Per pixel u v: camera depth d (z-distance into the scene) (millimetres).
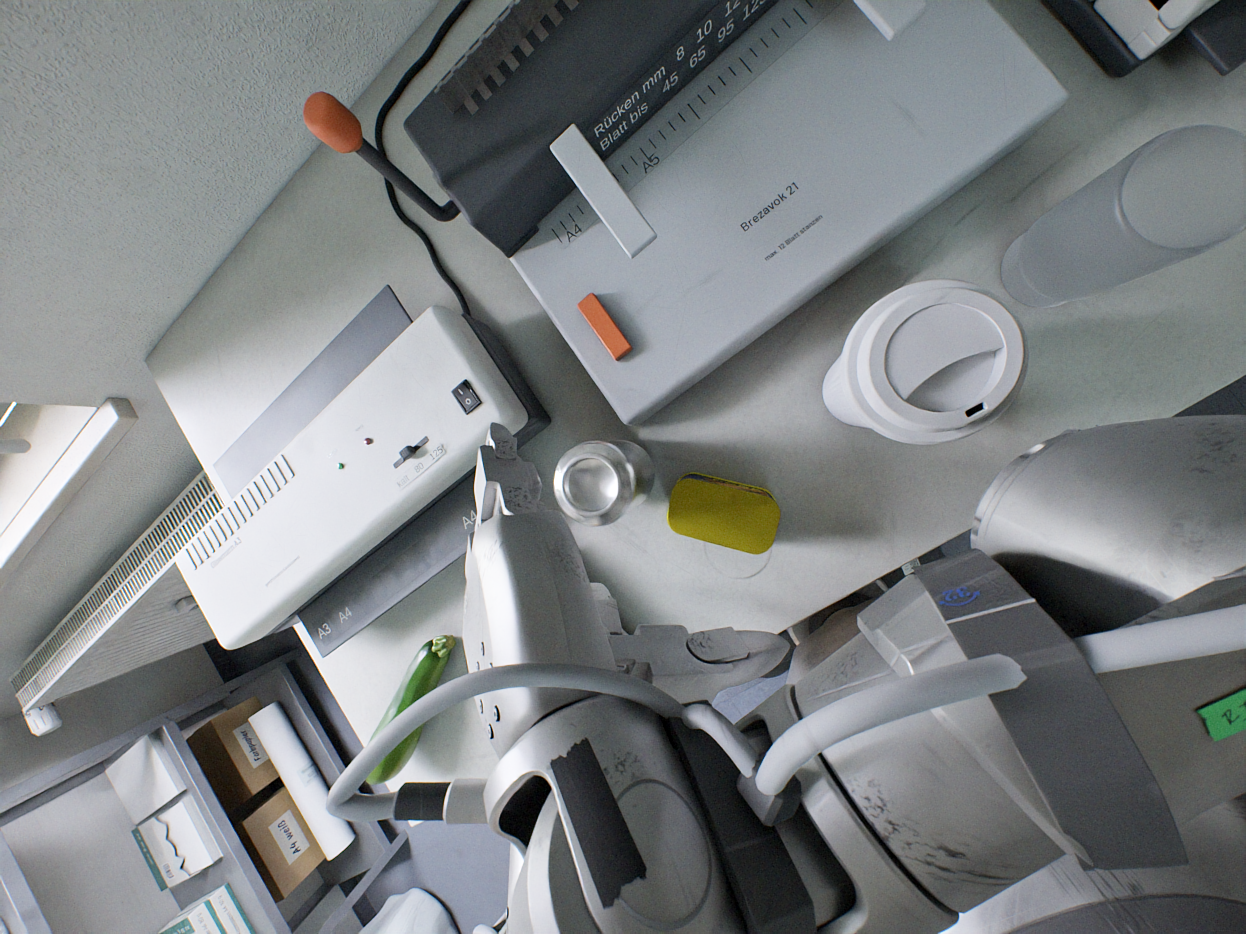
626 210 288
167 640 1144
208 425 551
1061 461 113
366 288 476
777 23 312
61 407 619
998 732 82
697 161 333
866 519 366
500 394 351
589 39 287
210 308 536
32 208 386
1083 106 310
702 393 393
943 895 88
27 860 1166
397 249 463
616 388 362
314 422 392
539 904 87
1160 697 73
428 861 1644
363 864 1597
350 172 471
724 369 387
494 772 115
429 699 114
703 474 390
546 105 297
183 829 1259
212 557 436
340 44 419
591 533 429
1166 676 73
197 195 457
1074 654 73
